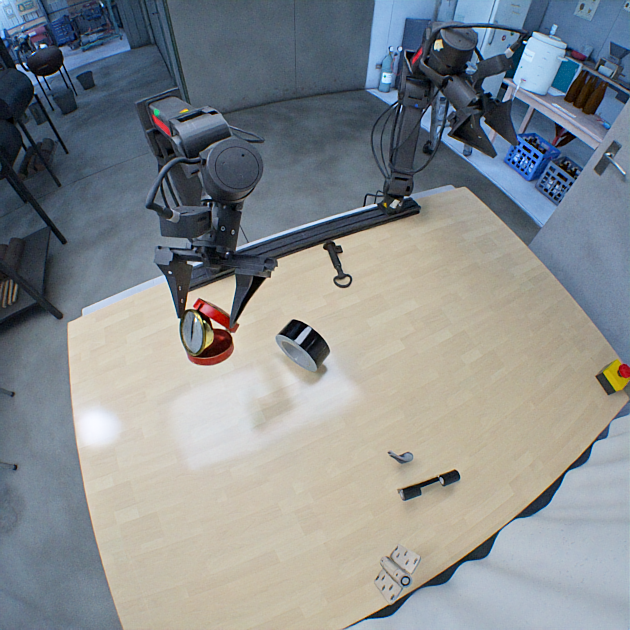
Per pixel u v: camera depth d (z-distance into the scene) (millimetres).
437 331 761
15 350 1506
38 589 892
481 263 883
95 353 714
